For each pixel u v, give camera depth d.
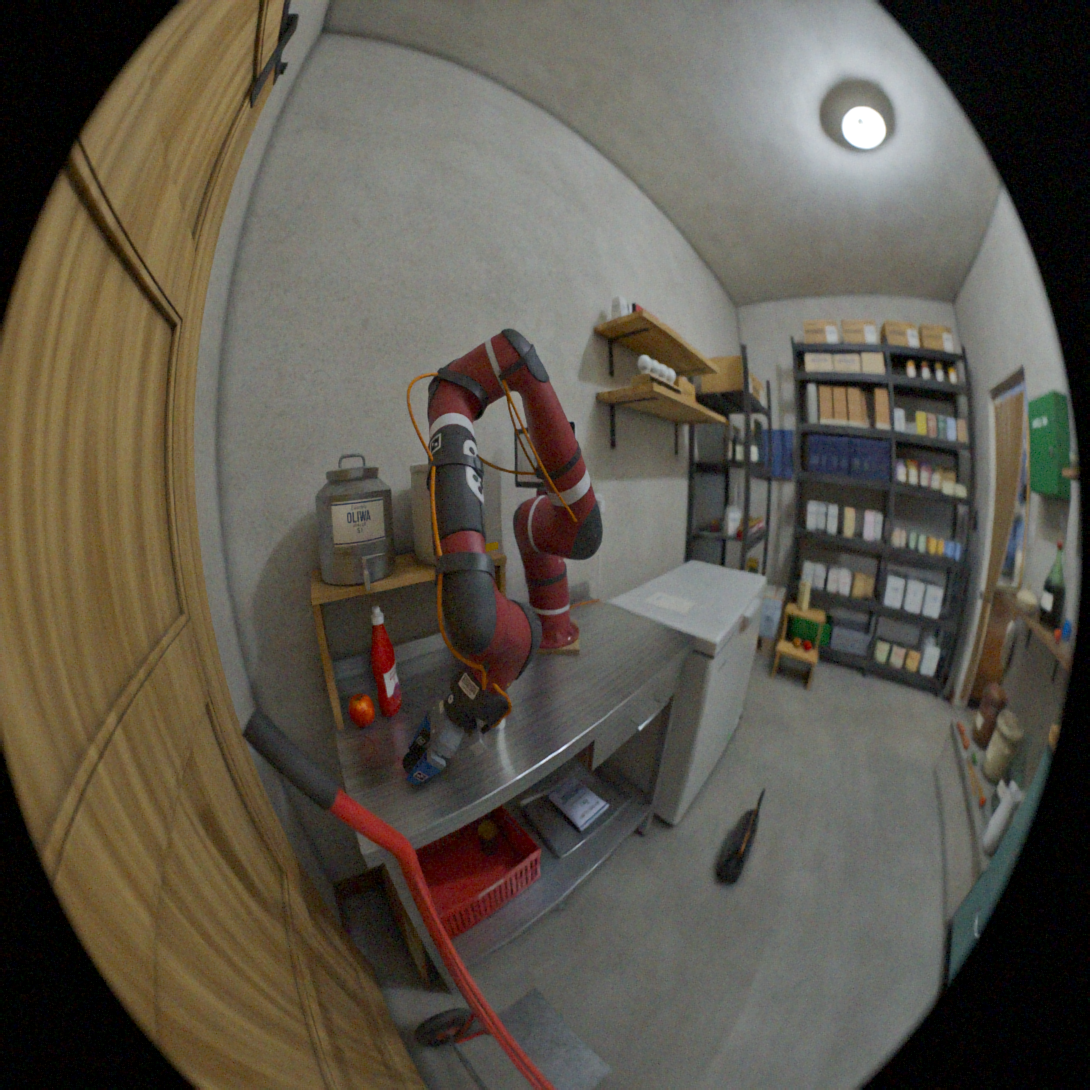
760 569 2.862
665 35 0.455
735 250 1.813
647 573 1.758
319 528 0.609
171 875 0.081
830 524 1.950
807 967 0.316
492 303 0.993
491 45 0.603
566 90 0.849
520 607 0.516
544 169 1.036
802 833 0.847
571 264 1.189
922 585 1.174
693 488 1.974
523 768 0.566
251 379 0.578
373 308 0.759
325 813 0.773
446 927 0.613
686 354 1.439
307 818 0.730
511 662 0.491
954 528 0.970
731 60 0.439
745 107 0.643
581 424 1.311
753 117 0.674
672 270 1.736
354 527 0.606
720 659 1.050
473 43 0.582
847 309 1.650
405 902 0.436
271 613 0.676
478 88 0.767
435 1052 0.342
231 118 0.146
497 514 1.104
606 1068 0.297
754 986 0.378
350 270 0.693
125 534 0.149
